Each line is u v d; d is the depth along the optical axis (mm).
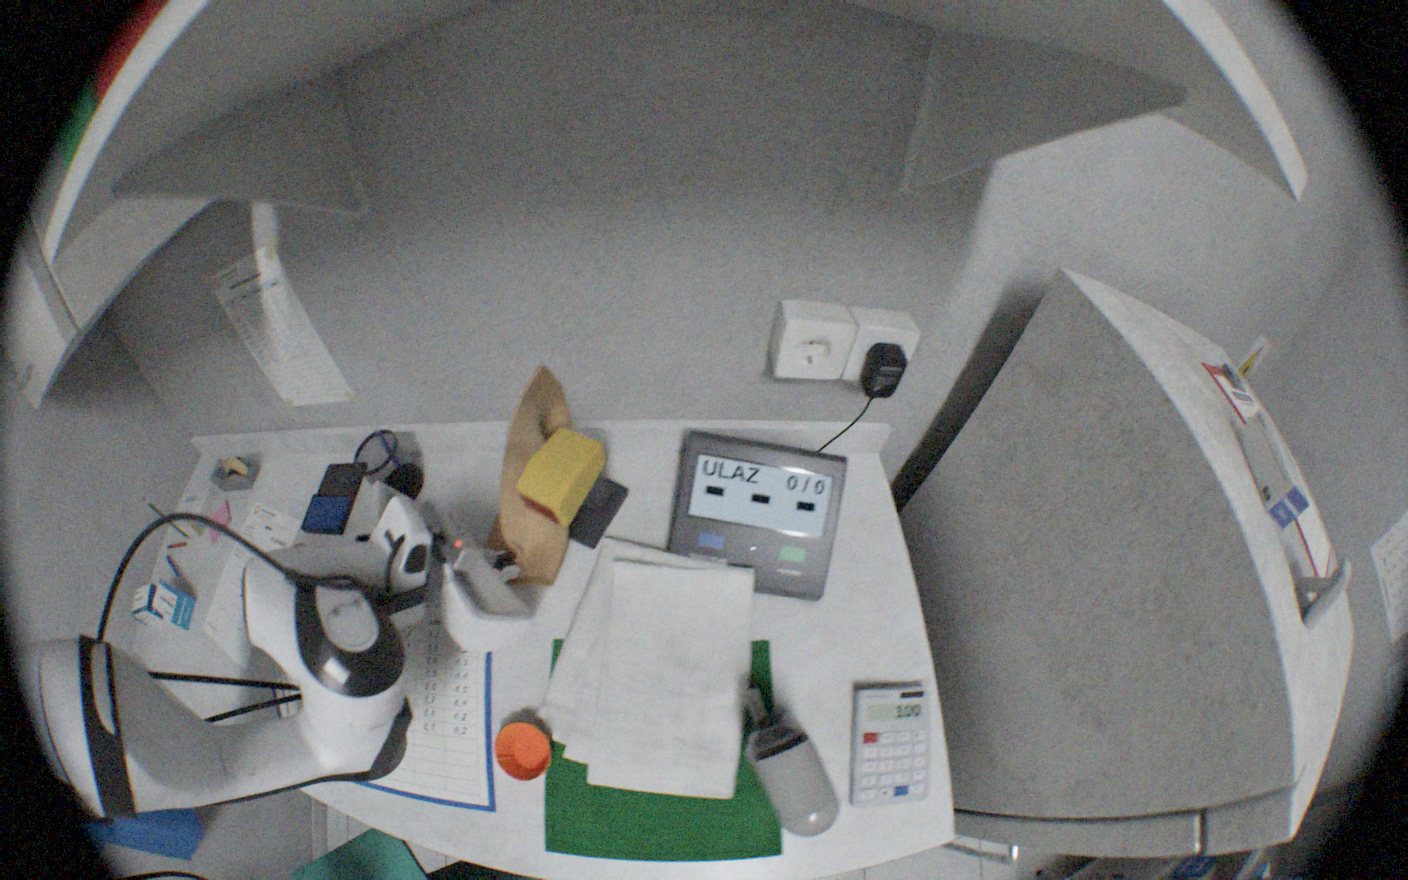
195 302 281
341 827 681
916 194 332
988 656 426
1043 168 283
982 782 370
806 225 373
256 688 316
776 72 251
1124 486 252
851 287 432
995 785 344
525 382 527
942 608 550
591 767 362
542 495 410
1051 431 351
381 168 266
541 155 299
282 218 262
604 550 525
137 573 280
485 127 265
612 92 260
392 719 218
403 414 555
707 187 341
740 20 213
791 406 588
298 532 489
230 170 111
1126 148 226
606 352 497
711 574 483
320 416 535
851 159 314
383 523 311
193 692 251
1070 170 275
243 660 333
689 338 487
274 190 166
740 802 357
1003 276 403
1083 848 174
